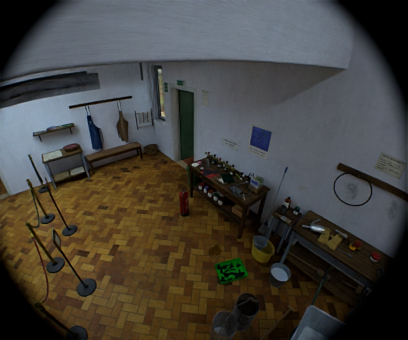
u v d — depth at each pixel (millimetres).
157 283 2593
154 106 5585
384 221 1921
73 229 3335
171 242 3208
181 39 621
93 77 590
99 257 2904
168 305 2338
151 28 546
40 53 403
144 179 4805
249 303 2024
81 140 4756
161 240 3239
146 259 2920
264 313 2240
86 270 2695
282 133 2693
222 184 3226
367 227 2106
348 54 1679
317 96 2159
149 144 6062
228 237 3309
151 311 2263
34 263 2684
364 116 1830
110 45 499
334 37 1339
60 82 535
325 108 2132
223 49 746
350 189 2172
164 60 623
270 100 2672
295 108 2426
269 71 2533
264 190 3095
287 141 2671
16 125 3677
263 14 795
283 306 2301
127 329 2056
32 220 3475
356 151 2002
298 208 2739
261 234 3363
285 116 2574
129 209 3874
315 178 2505
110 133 5173
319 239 2206
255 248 2853
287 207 2858
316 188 2534
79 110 4438
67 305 2215
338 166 2198
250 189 3084
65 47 434
